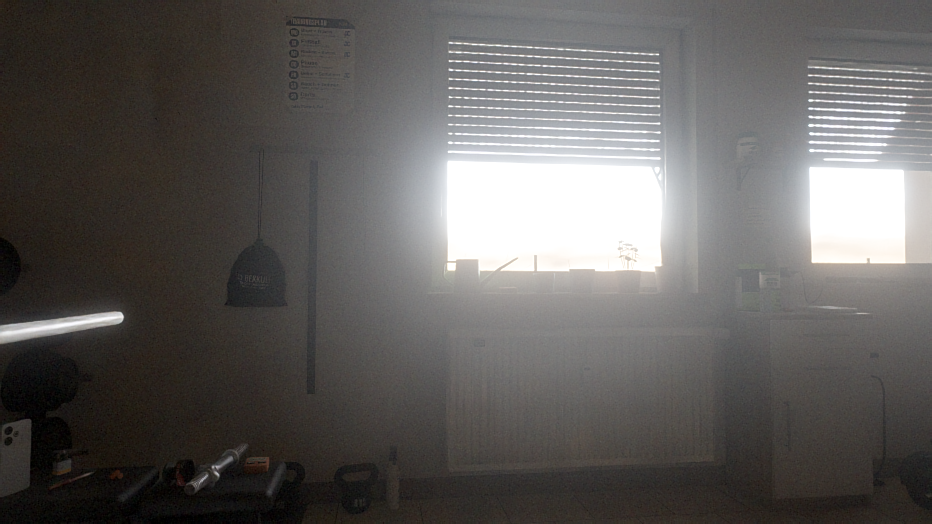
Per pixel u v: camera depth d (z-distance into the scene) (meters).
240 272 2.521
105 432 2.505
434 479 2.674
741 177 2.938
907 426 3.011
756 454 2.628
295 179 2.648
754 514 2.503
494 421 2.600
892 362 3.013
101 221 2.533
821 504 2.583
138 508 1.435
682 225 3.026
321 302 2.644
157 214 2.565
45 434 2.206
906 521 2.436
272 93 2.648
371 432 2.653
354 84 2.699
